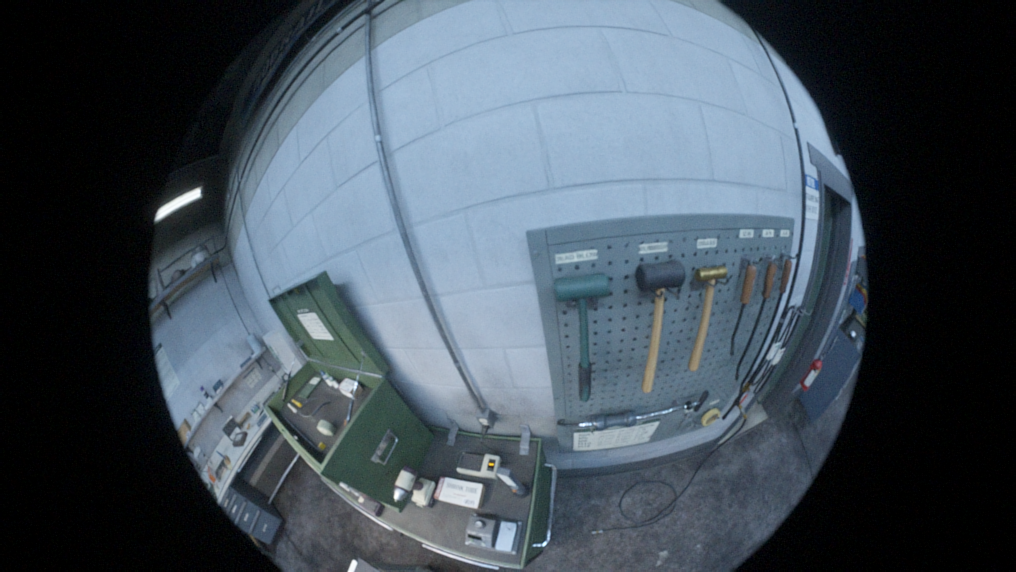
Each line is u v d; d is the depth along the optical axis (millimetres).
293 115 330
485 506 551
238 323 1059
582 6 147
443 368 719
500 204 432
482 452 798
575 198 396
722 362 477
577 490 1084
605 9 138
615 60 226
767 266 287
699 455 898
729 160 253
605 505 900
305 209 515
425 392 835
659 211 367
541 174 386
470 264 509
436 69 290
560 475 1177
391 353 750
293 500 665
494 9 184
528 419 793
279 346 1072
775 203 234
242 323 1119
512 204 426
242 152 365
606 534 679
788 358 606
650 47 176
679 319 444
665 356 505
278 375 1490
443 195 439
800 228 206
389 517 468
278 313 754
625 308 461
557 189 398
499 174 400
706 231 334
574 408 671
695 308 421
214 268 727
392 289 593
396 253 532
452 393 791
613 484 1035
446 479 647
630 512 772
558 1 149
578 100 296
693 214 329
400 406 746
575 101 299
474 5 176
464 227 468
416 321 634
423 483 594
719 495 486
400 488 476
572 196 396
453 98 328
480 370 684
